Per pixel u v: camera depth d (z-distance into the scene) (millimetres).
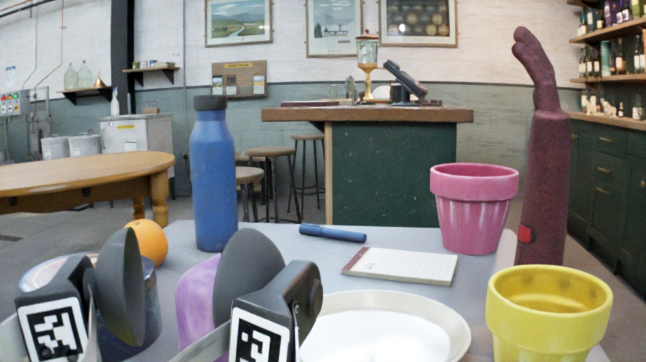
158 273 629
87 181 1392
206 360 107
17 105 4534
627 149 2197
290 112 1466
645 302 1948
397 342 434
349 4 4189
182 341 336
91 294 128
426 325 466
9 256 2808
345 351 421
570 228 3272
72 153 4291
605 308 279
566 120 355
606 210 2509
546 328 281
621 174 2283
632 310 1891
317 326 472
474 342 432
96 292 131
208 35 4473
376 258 663
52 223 3718
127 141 4080
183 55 4546
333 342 439
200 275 322
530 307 369
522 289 371
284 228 857
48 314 108
